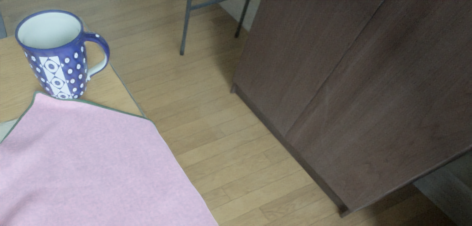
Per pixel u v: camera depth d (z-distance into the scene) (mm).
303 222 1094
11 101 402
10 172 336
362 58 787
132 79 1475
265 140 1279
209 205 1133
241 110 1365
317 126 1010
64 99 379
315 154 1068
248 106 1368
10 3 1814
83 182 336
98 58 442
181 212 316
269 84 1137
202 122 1333
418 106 714
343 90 872
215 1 1358
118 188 333
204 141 1281
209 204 1135
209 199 1145
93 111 388
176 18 1715
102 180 338
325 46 868
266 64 1110
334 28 823
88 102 389
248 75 1227
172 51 1574
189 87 1442
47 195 327
